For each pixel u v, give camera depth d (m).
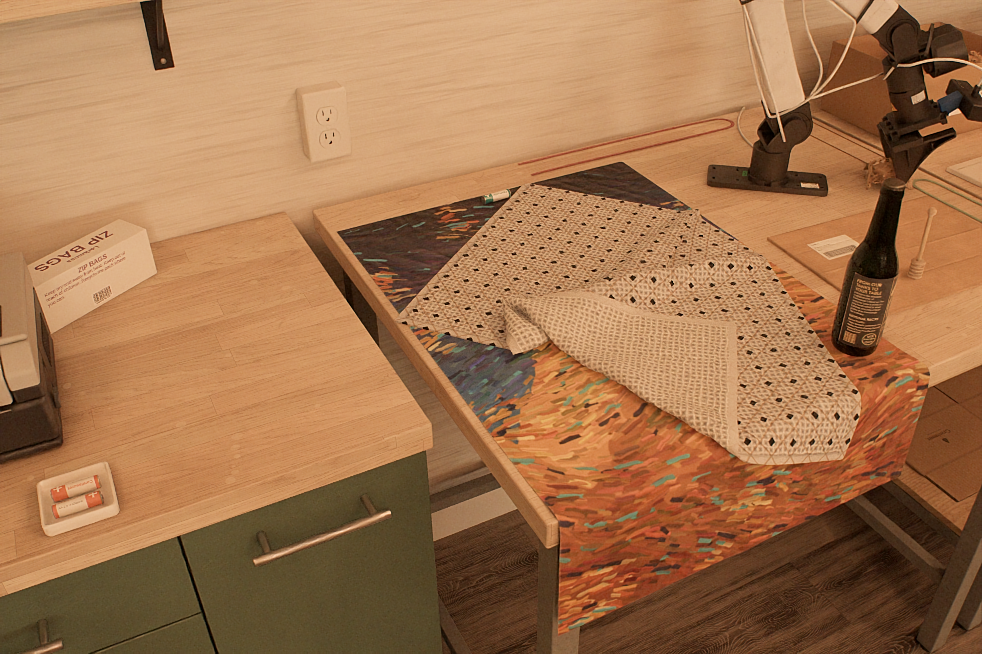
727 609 1.901
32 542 0.902
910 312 1.216
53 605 0.954
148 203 1.374
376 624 1.221
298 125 1.422
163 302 1.264
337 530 1.035
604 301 1.202
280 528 1.048
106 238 1.265
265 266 1.340
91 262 1.225
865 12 1.343
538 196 1.505
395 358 1.757
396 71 1.451
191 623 1.061
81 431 1.041
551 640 1.093
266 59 1.345
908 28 1.347
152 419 1.058
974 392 2.124
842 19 1.842
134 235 1.273
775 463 1.019
